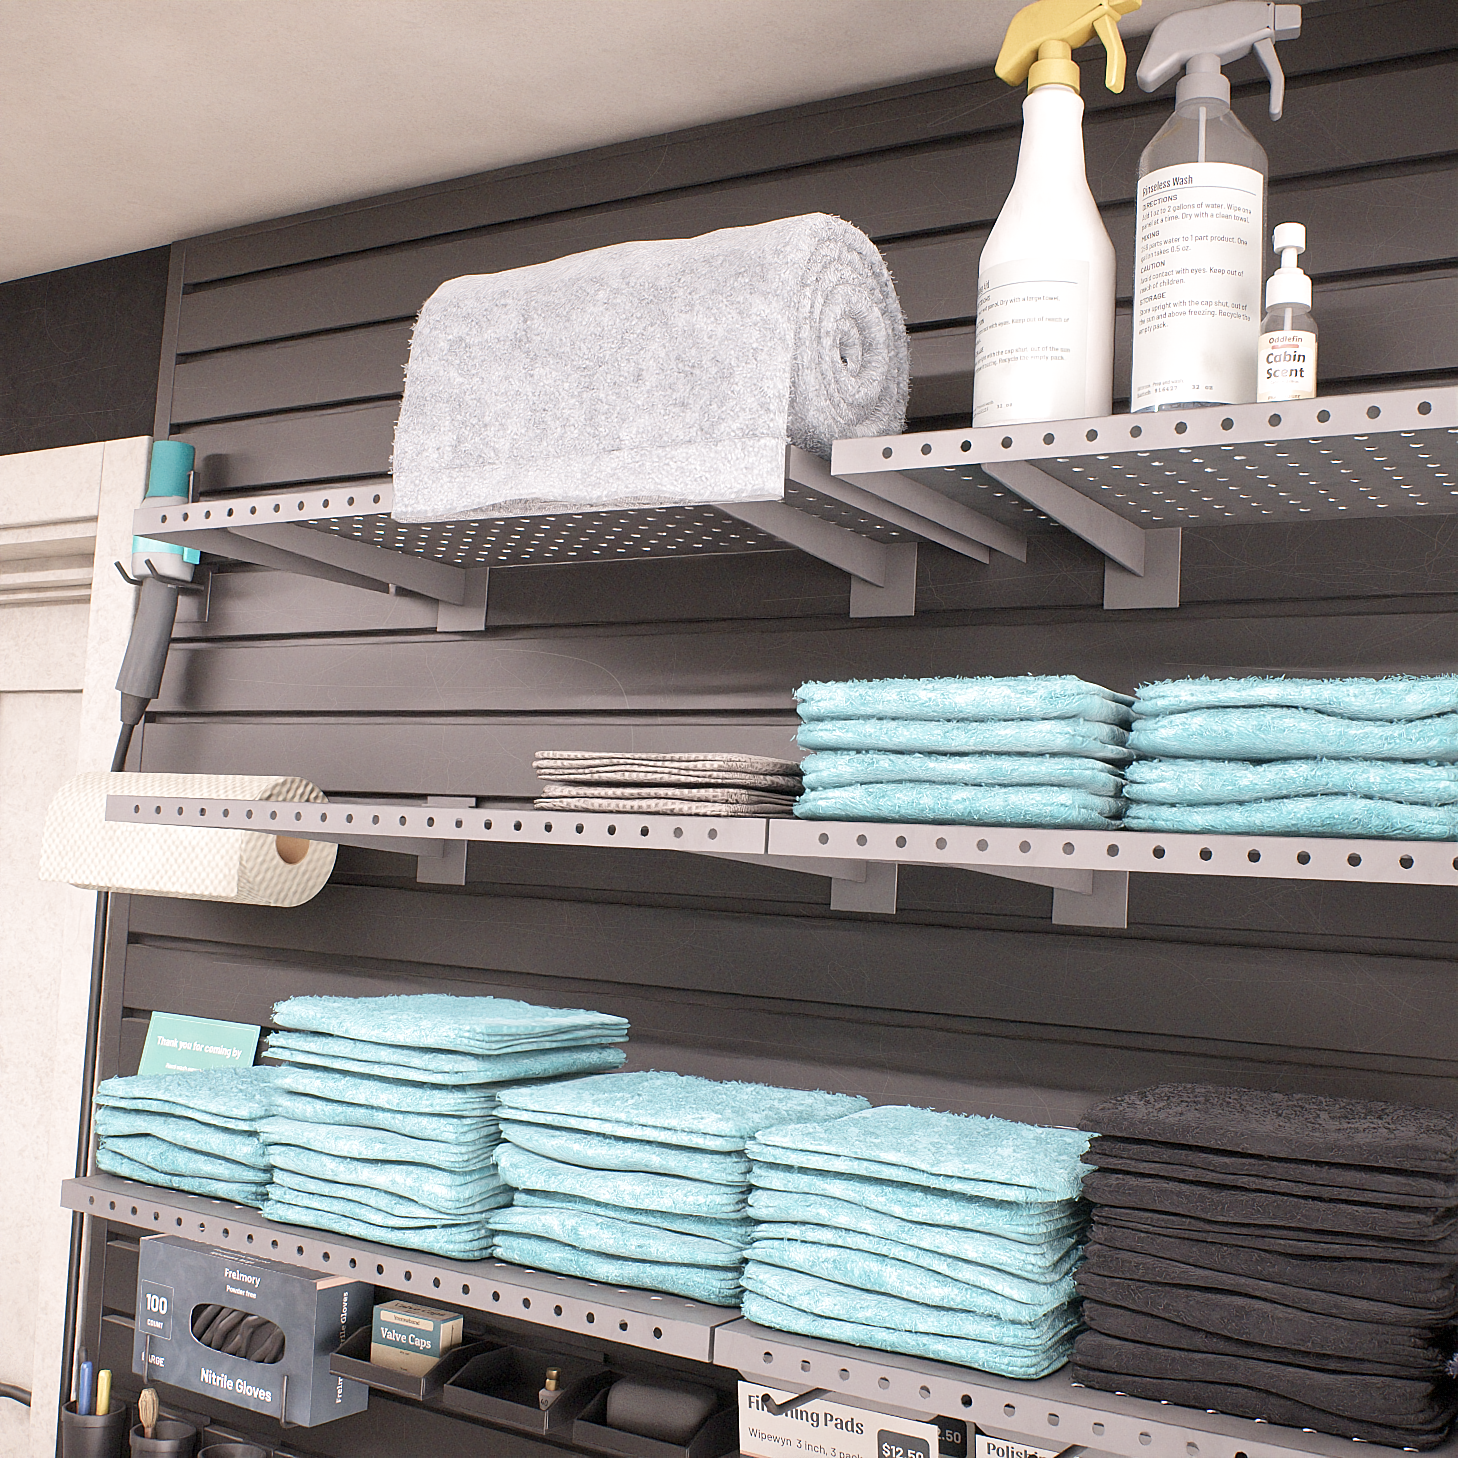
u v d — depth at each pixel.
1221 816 0.949
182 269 1.864
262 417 1.795
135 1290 1.752
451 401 1.201
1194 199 1.033
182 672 1.801
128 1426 1.736
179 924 1.767
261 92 1.510
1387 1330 0.871
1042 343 1.064
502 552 1.510
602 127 1.552
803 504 1.248
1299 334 0.973
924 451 1.074
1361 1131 0.909
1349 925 1.167
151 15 1.373
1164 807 0.977
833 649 1.398
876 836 1.023
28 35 1.416
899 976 1.339
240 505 1.336
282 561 1.538
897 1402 0.980
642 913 1.470
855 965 1.360
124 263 1.950
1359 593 1.185
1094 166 1.318
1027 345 1.067
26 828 2.192
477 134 1.580
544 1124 1.182
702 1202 1.087
